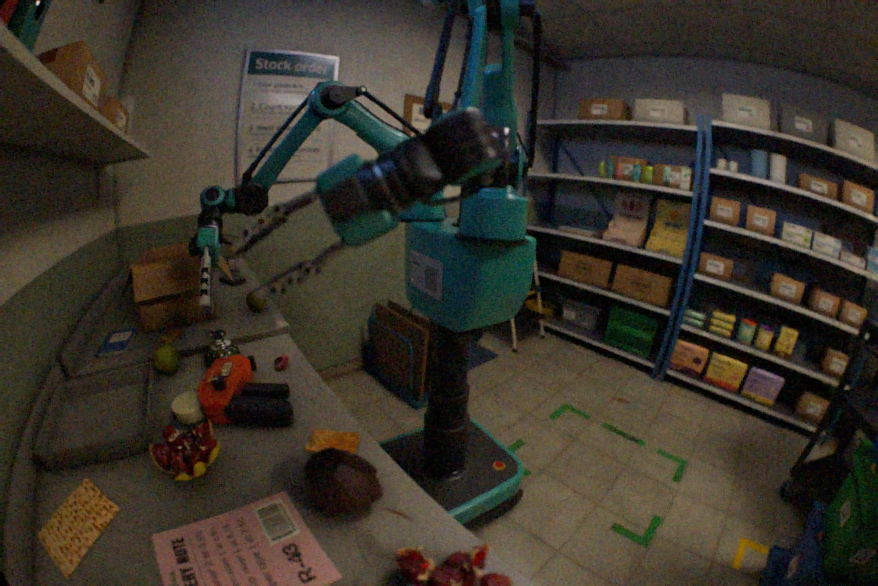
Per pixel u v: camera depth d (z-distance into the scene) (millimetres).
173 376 515
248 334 737
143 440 311
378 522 323
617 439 1620
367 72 1650
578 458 1502
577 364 2447
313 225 1747
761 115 1292
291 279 323
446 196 2346
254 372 588
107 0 286
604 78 2456
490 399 2003
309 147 1580
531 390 2108
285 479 361
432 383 1043
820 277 1404
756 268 1851
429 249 849
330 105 714
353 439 452
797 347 1399
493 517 1172
